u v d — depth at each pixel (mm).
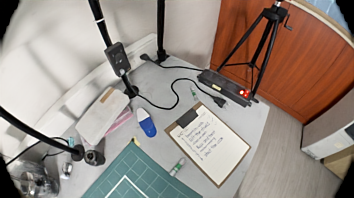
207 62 1482
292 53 793
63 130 332
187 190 253
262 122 353
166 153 313
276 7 401
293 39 715
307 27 564
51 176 238
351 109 378
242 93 383
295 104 1048
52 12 188
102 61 424
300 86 899
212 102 405
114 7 339
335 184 518
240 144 313
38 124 255
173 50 782
